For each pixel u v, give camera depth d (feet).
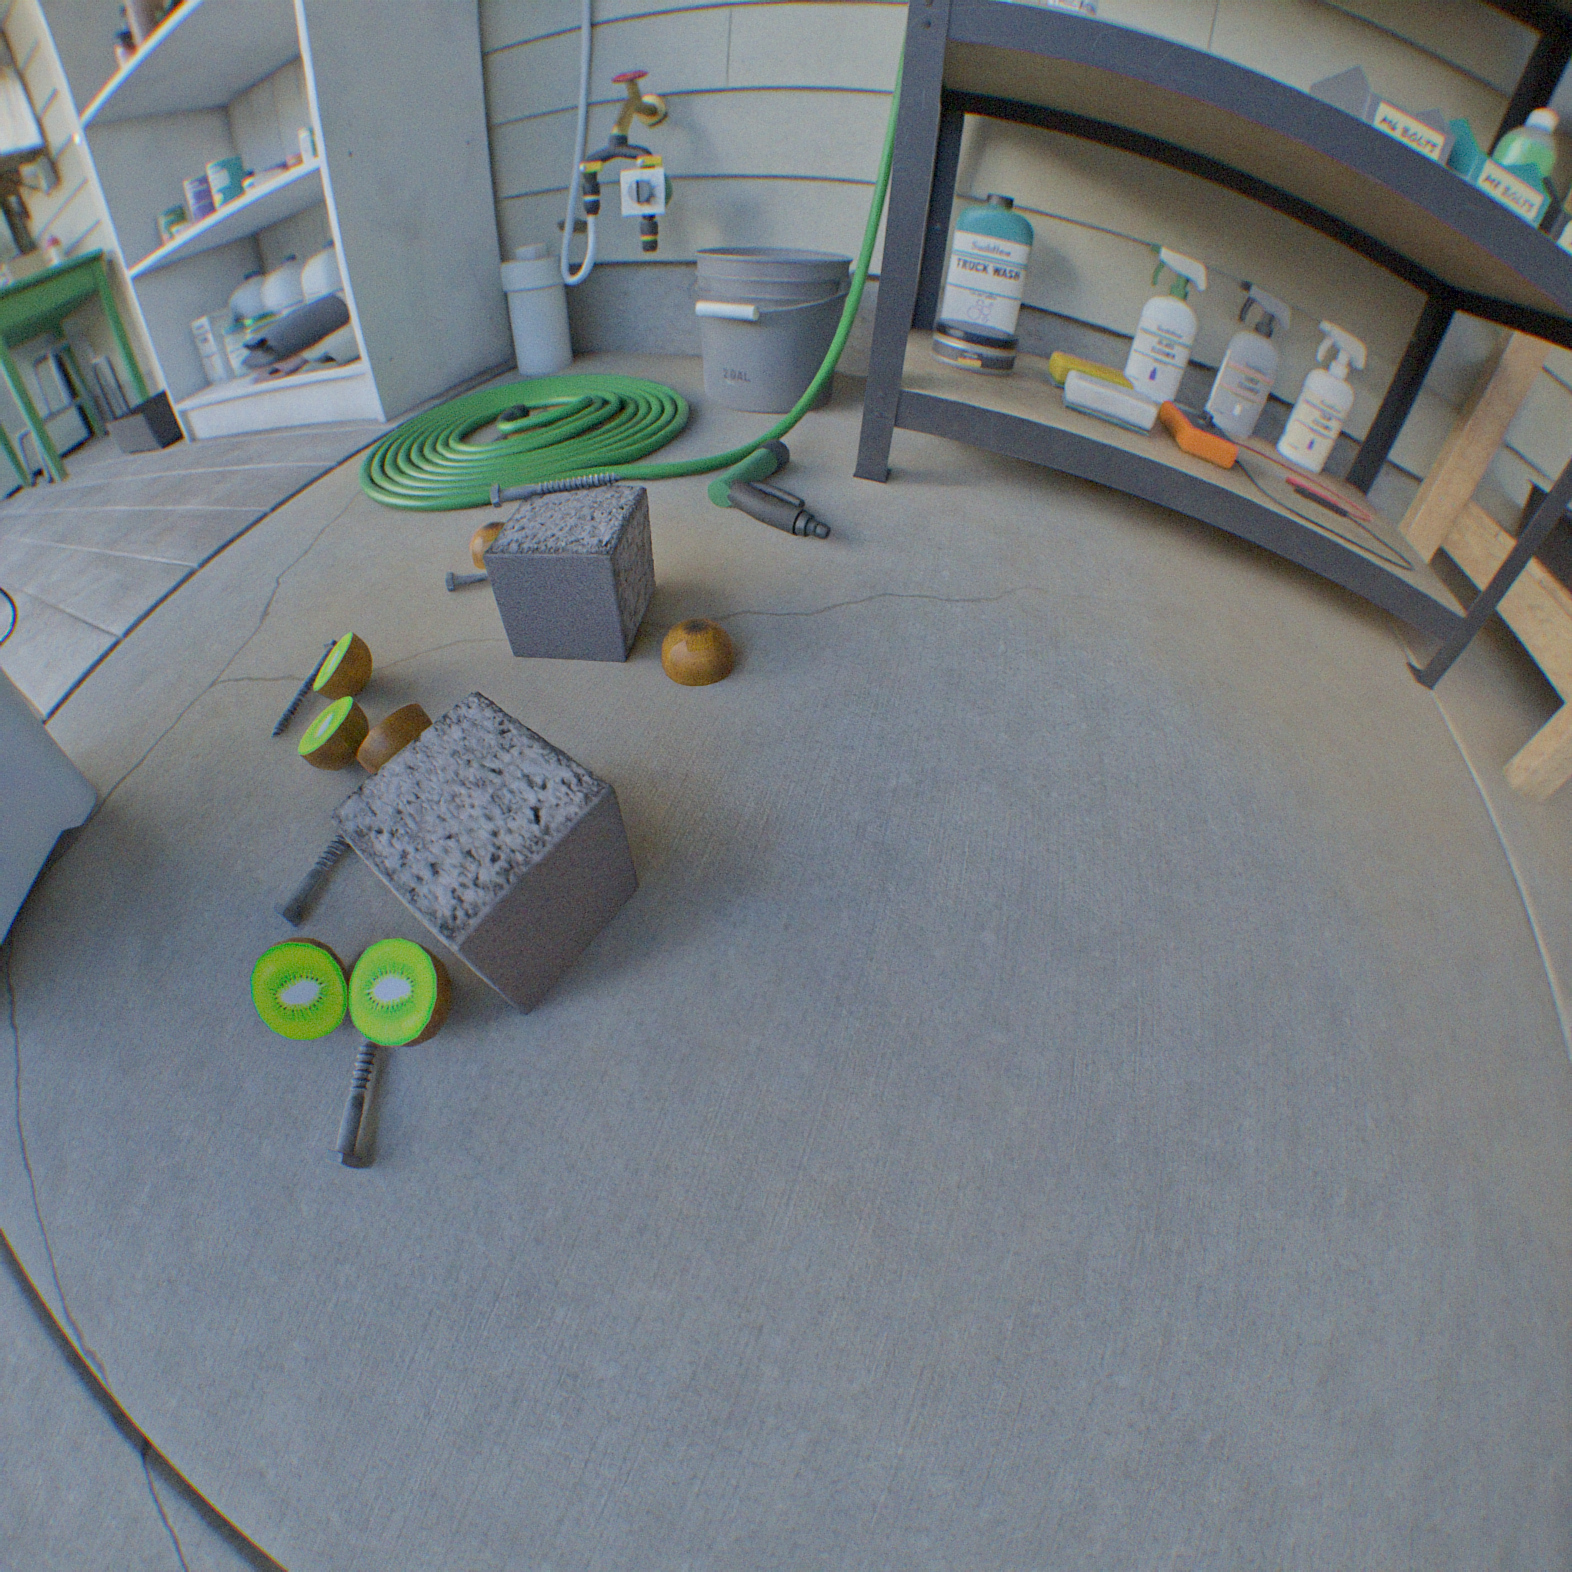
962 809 1.226
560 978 0.971
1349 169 0.825
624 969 0.990
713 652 1.380
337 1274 0.608
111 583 1.850
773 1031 0.935
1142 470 1.768
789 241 2.648
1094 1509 0.403
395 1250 0.655
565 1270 0.678
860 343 3.093
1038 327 2.663
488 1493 0.427
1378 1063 0.818
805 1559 0.397
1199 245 1.881
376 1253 0.646
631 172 2.155
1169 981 0.982
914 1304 0.664
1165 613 1.768
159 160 1.643
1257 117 0.724
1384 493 2.317
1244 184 1.468
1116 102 1.236
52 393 4.010
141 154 1.498
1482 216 0.528
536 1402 0.540
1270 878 1.125
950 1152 0.811
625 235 2.805
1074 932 1.052
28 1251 0.413
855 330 3.038
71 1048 0.705
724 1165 0.798
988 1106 0.856
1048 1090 0.868
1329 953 0.996
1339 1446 0.351
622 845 0.946
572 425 2.273
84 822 1.061
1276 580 2.074
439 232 2.406
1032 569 1.852
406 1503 0.385
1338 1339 0.486
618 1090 0.861
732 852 1.145
